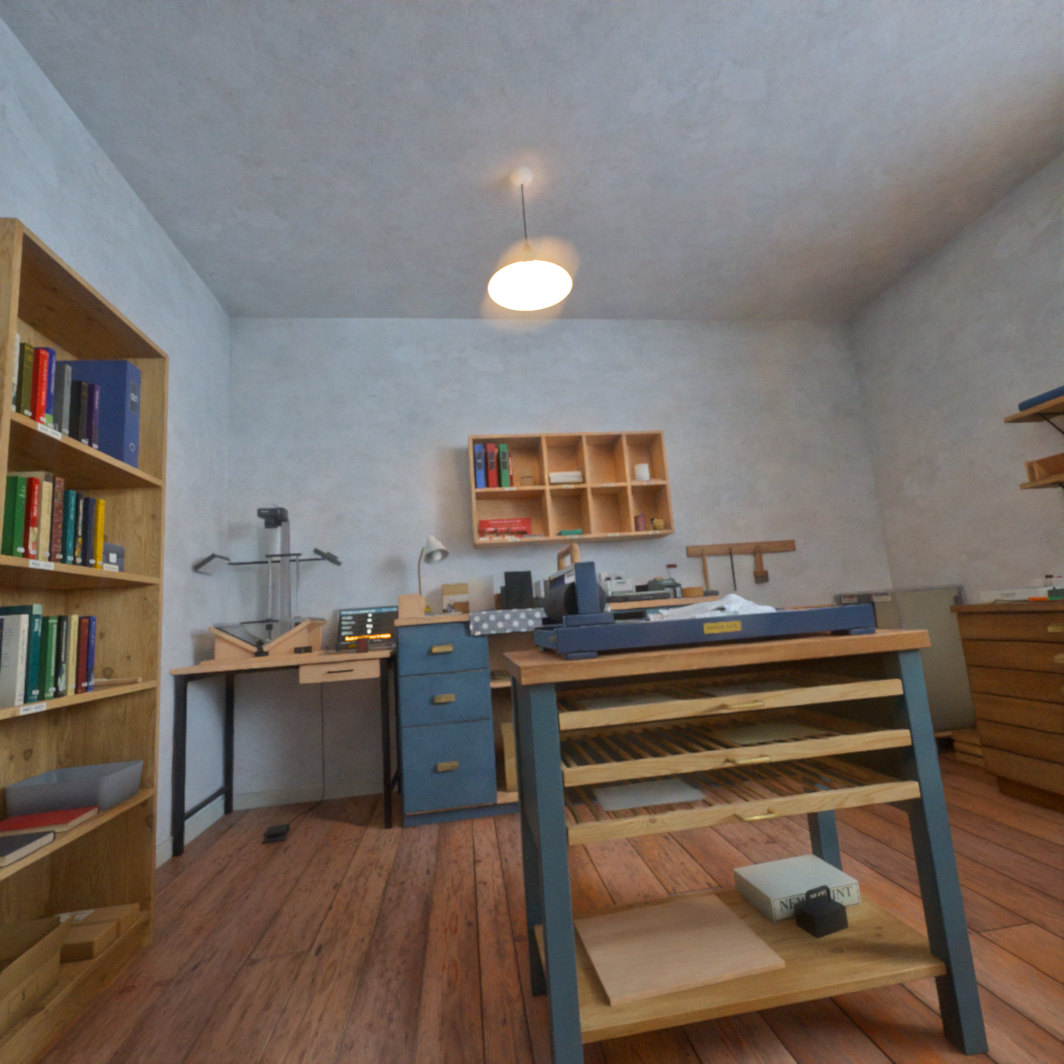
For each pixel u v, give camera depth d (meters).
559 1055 0.945
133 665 1.737
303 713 2.982
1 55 1.641
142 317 2.322
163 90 1.899
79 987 1.363
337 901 1.813
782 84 2.048
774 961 1.098
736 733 1.288
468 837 2.264
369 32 1.763
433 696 2.482
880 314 3.562
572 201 2.548
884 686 1.133
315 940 1.594
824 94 2.102
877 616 3.156
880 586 3.571
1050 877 1.638
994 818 2.072
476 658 2.534
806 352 3.768
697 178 2.467
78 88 1.871
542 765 1.015
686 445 3.538
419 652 2.503
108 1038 1.260
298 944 1.580
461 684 2.507
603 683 1.447
